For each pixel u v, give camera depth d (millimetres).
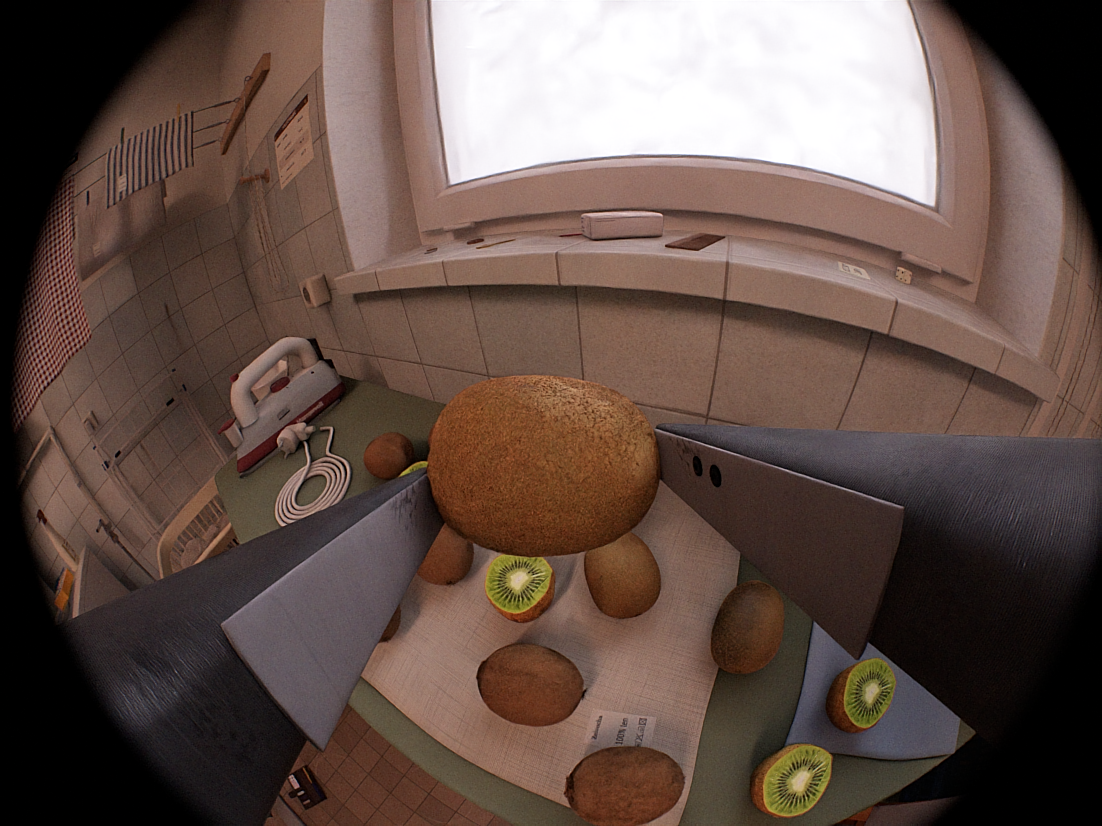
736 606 167
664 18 227
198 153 399
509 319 405
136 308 398
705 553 245
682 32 219
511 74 338
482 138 427
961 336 139
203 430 728
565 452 75
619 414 84
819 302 207
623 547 213
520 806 99
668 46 242
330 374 490
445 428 79
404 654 189
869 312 187
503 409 77
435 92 387
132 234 245
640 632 201
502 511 72
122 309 337
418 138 436
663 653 184
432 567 220
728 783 96
